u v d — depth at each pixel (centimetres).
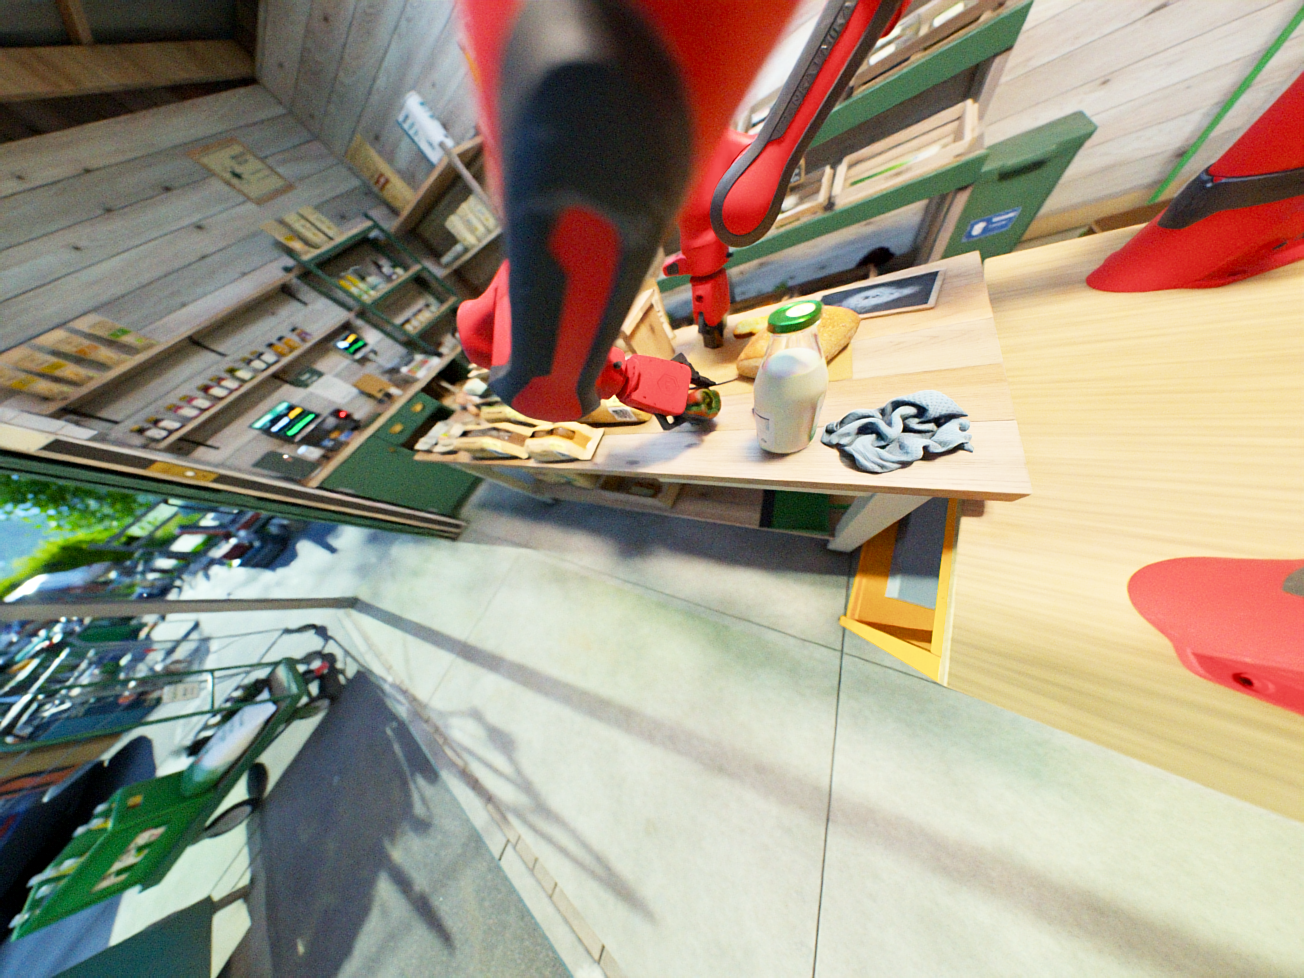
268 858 127.2
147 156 133.6
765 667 88.8
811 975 57.5
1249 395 30.3
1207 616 22.0
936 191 97.0
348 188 187.6
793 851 67.0
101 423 134.0
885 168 107.2
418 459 119.6
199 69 138.8
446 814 105.3
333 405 196.8
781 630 92.5
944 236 108.5
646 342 63.2
